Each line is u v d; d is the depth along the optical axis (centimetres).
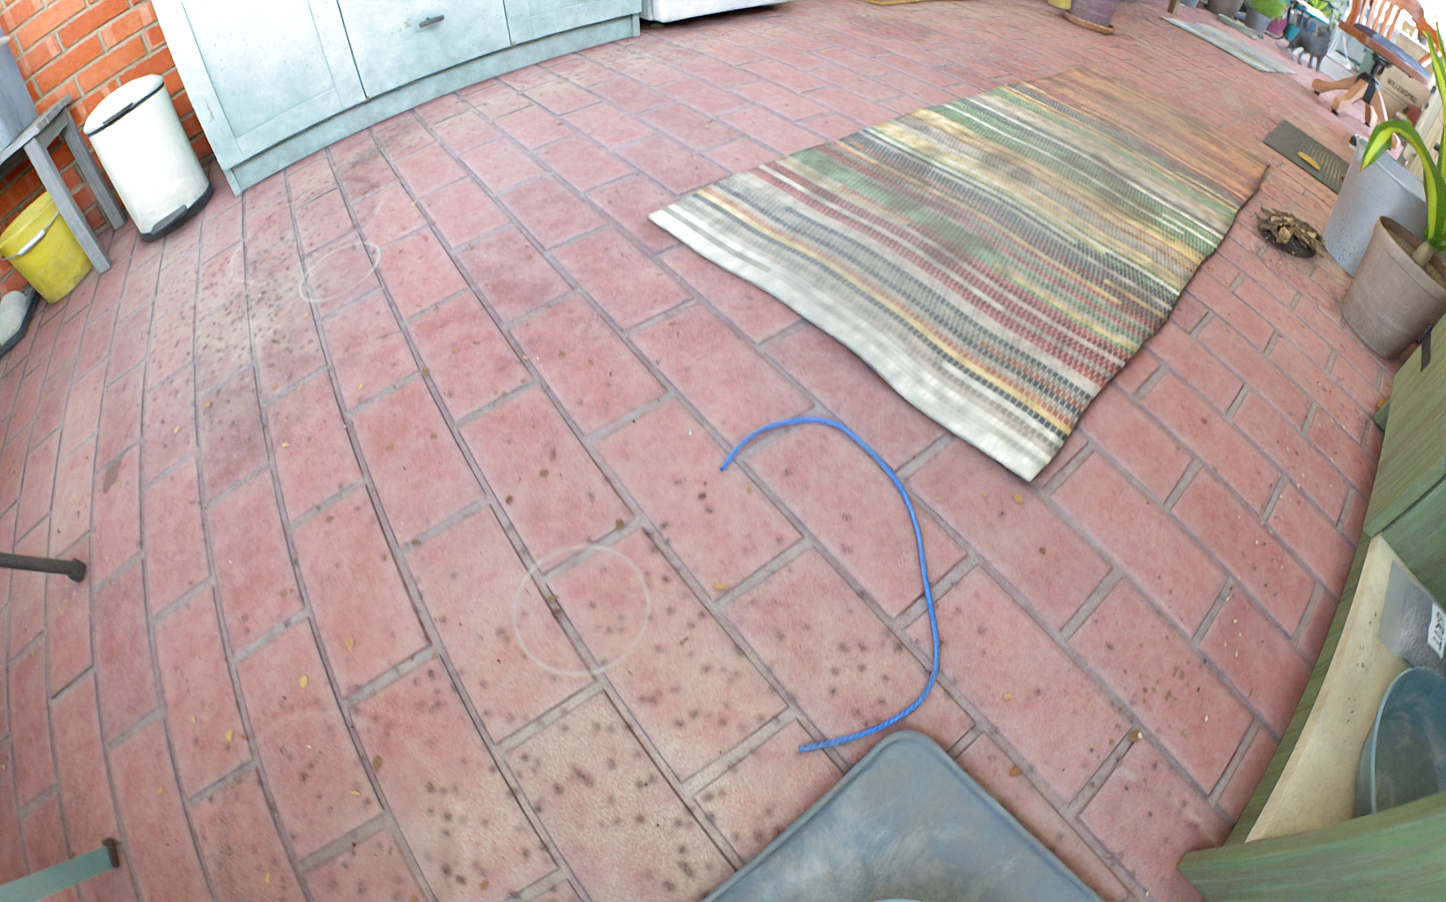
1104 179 95.1
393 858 37.1
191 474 56.9
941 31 146.1
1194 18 264.8
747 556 52.9
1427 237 58.8
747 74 116.1
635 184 87.6
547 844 39.1
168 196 87.4
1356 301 74.6
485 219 83.2
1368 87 171.0
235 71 79.5
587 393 63.3
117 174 76.2
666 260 76.2
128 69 80.9
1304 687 43.4
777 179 86.8
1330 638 44.9
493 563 52.0
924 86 116.1
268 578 50.1
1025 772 42.1
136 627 45.4
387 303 72.9
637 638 48.6
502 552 52.7
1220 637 47.3
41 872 21.3
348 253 80.3
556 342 67.7
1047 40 155.0
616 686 46.3
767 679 47.0
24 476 56.0
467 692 45.4
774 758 43.2
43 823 30.5
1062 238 81.7
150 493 55.2
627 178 89.2
